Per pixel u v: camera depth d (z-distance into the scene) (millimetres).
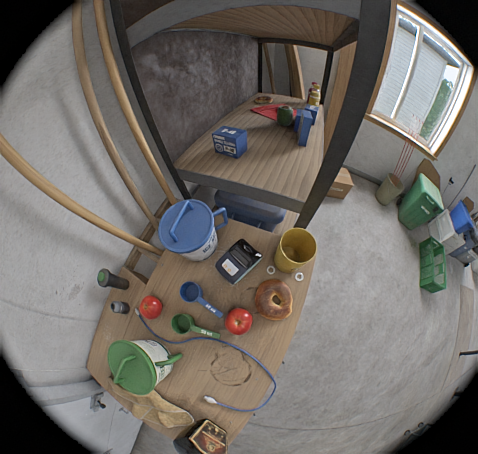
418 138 922
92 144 226
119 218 386
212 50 345
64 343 150
